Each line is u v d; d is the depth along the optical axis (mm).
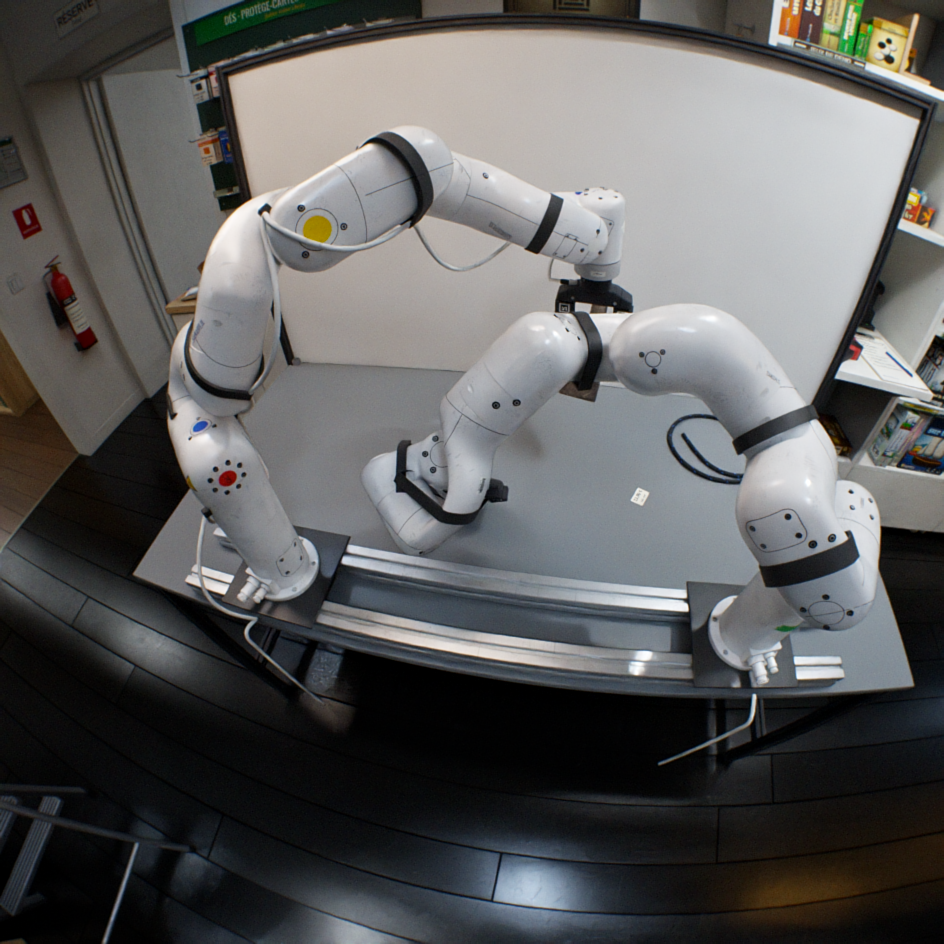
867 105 482
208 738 1122
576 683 590
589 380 513
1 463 2114
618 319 484
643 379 370
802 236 716
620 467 899
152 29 1100
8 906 473
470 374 459
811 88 504
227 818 944
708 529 776
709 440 954
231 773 1050
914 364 1009
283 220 320
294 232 327
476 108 692
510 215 465
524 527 798
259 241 399
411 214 378
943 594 1319
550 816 999
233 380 426
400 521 524
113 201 1835
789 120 563
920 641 1197
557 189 787
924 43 590
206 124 1245
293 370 1202
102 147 1596
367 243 362
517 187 451
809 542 306
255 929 715
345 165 321
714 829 910
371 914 790
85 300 1898
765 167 644
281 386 1147
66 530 1714
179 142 2112
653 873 846
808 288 789
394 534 533
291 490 872
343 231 348
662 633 637
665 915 751
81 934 578
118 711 1132
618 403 1053
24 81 1016
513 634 651
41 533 1690
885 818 791
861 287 742
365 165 326
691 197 734
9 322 1432
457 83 659
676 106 613
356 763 1115
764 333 898
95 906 648
